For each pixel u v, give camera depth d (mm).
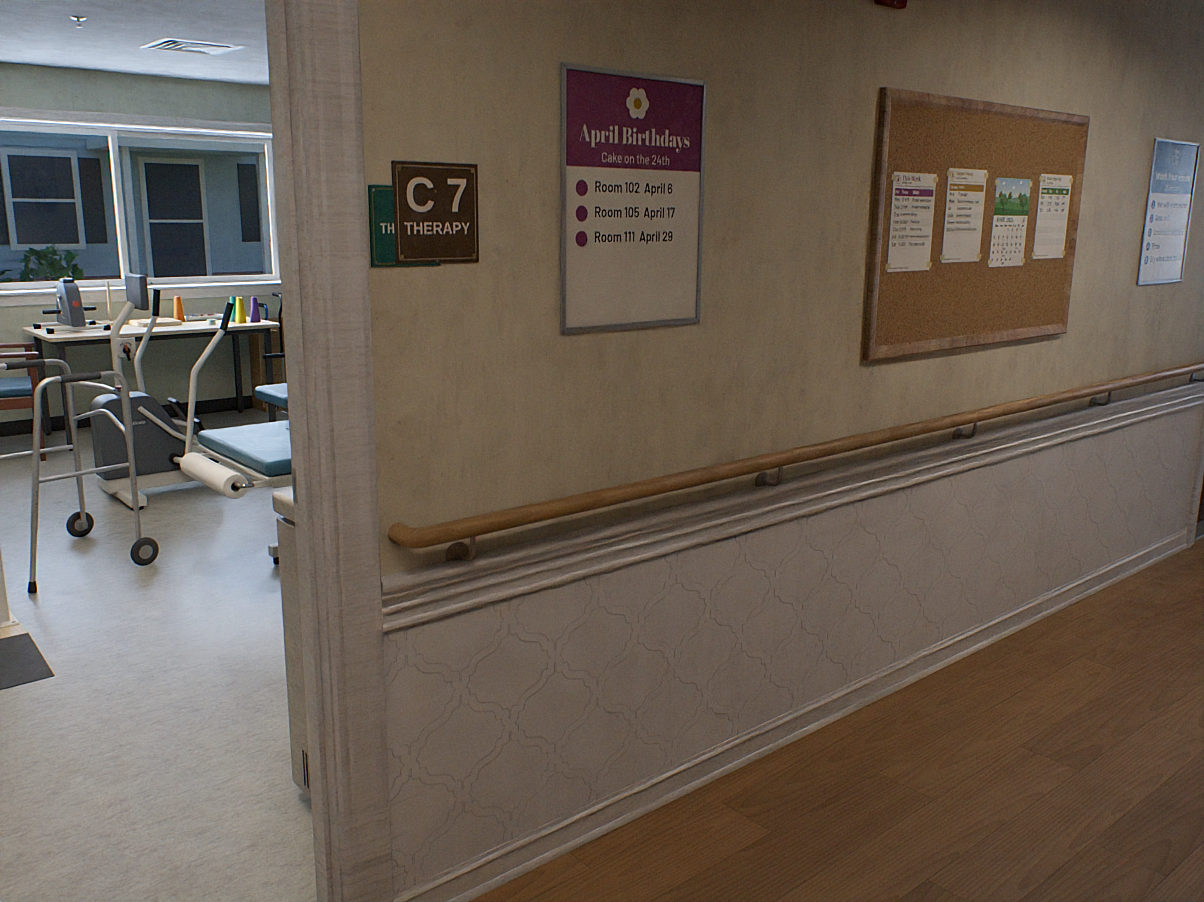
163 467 5625
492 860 2385
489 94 2038
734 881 2432
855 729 3157
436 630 2179
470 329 2105
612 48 2214
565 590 2397
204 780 2840
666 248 2413
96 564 4553
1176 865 2509
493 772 2351
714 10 2385
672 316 2464
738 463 2607
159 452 5597
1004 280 3412
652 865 2489
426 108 1955
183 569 4500
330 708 2051
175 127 7429
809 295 2789
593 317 2306
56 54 6322
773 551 2879
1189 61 4055
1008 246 3388
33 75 6810
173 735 3081
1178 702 3353
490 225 2093
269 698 3320
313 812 2195
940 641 3575
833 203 2787
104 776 2856
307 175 1825
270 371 7437
